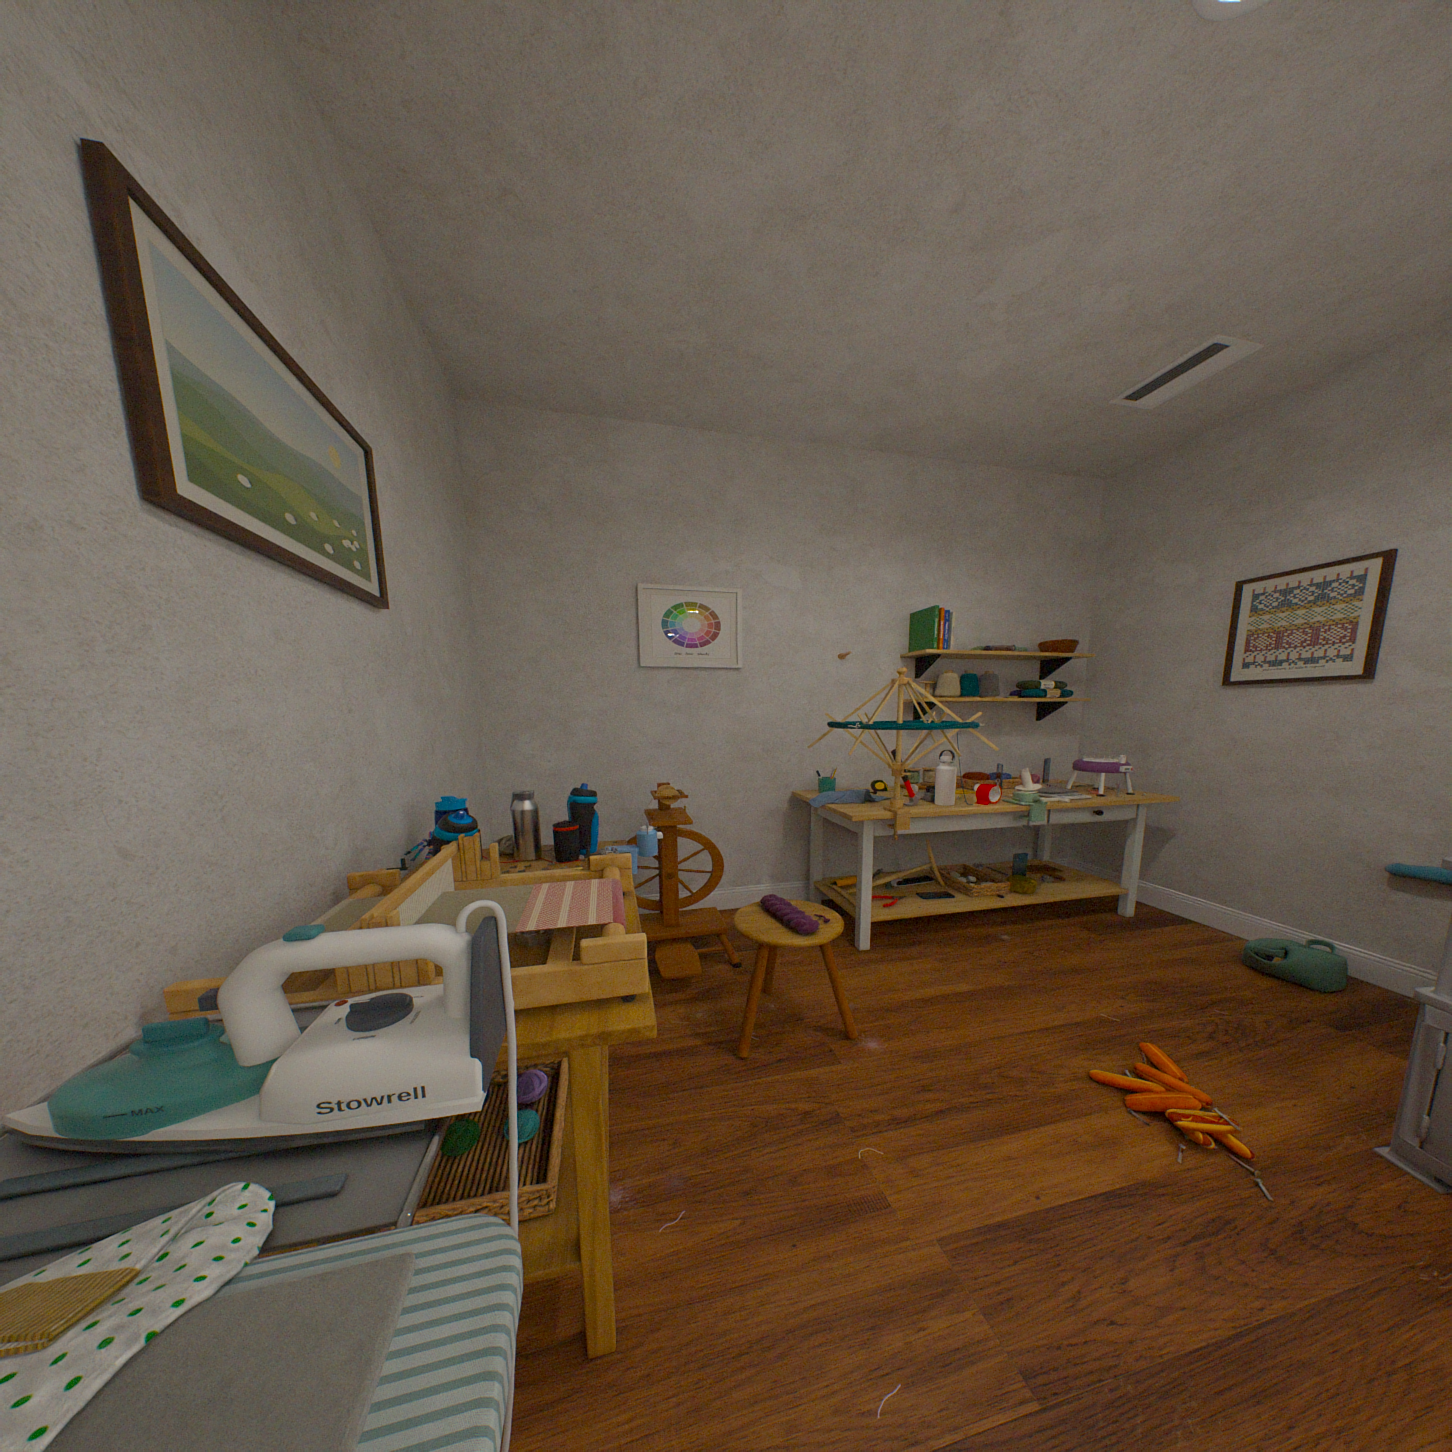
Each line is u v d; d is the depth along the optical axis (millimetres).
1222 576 2079
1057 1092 1231
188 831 594
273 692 758
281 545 771
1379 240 1251
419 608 1387
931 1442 643
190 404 609
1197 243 1256
